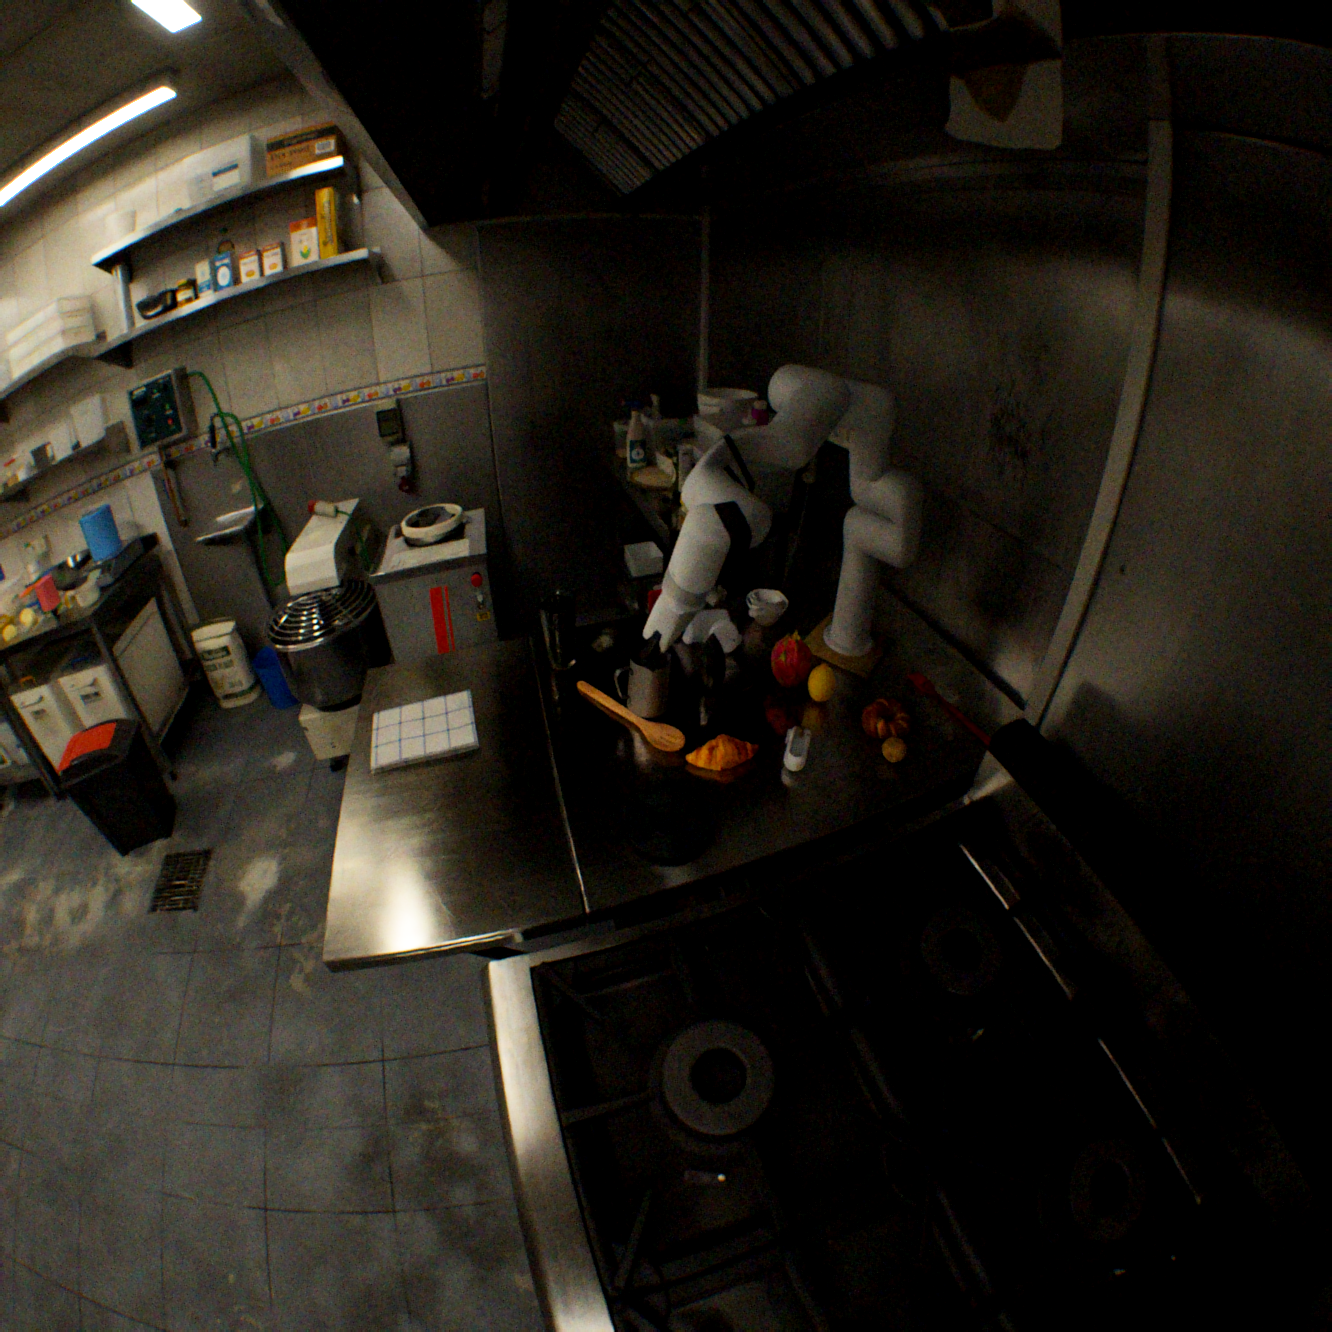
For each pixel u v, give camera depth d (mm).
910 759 956
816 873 748
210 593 2181
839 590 1177
